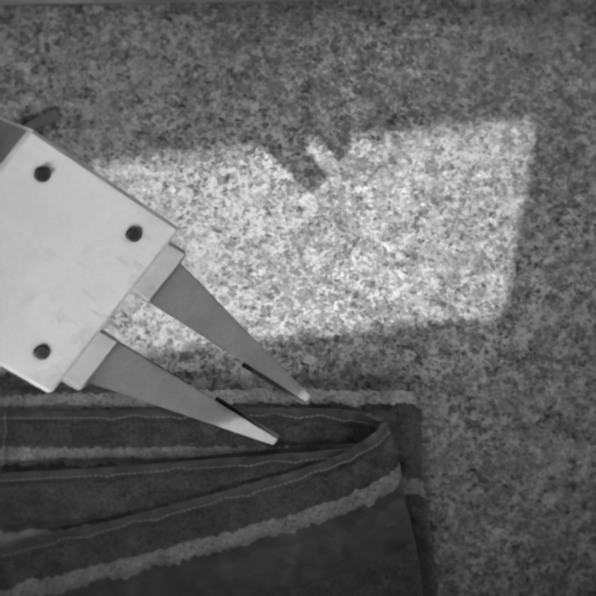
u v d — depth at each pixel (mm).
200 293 656
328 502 810
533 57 868
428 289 854
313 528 809
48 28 869
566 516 842
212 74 866
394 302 853
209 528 809
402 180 860
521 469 844
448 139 863
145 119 864
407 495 822
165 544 808
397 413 826
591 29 869
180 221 858
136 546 808
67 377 636
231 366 850
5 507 814
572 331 852
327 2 871
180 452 825
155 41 868
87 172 601
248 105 865
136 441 825
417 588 803
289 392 690
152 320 852
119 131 863
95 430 827
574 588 838
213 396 834
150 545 808
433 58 868
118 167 861
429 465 844
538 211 859
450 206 859
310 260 856
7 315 602
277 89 866
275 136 863
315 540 808
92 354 639
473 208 859
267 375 682
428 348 851
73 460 824
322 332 852
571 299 854
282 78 866
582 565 839
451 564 839
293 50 868
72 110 864
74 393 835
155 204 859
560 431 846
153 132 863
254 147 862
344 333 852
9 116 864
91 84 866
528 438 846
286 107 865
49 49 868
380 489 801
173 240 857
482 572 838
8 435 827
